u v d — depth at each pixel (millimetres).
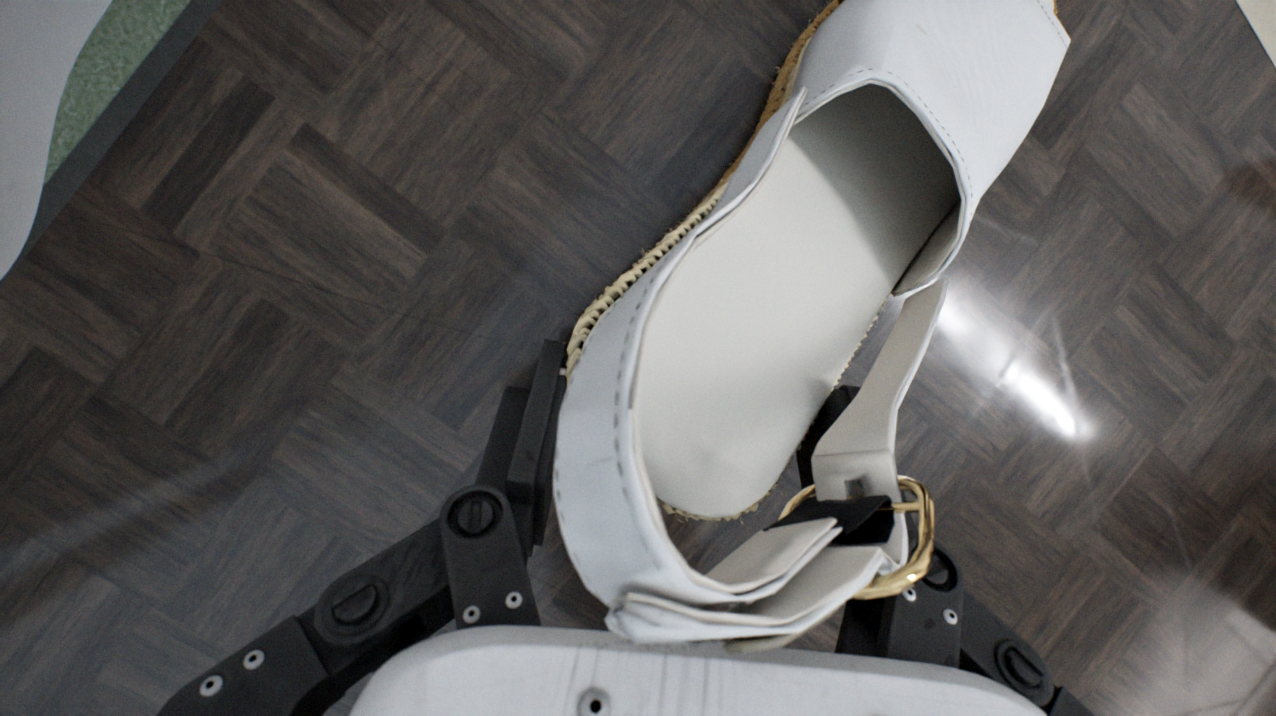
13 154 183
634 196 220
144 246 201
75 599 211
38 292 198
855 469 92
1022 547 261
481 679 66
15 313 198
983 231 241
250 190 203
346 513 220
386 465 220
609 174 218
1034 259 245
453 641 69
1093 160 243
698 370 123
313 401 214
